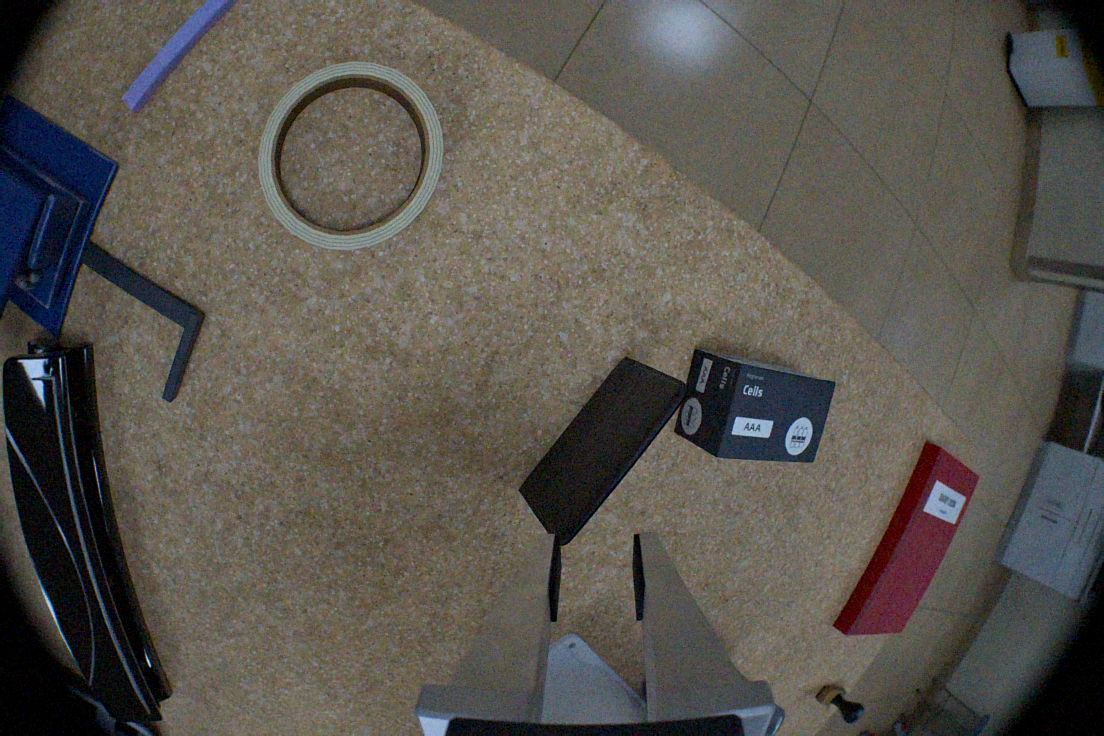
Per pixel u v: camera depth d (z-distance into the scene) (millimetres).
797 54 1269
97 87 201
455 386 302
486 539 322
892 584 463
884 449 443
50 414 185
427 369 295
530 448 322
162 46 213
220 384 257
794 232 1333
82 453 218
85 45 190
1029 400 2154
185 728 262
